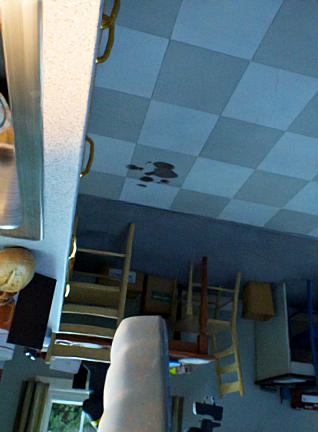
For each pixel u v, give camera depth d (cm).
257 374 363.3
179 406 333.3
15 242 87.0
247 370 366.9
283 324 335.6
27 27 40.2
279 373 327.9
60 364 302.7
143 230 281.7
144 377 13.6
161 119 183.9
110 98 174.8
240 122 181.9
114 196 245.1
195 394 347.0
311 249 288.6
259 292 344.3
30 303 99.0
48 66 44.7
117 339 16.5
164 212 257.7
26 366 325.1
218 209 249.6
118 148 204.5
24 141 56.1
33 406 299.4
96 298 275.7
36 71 44.9
